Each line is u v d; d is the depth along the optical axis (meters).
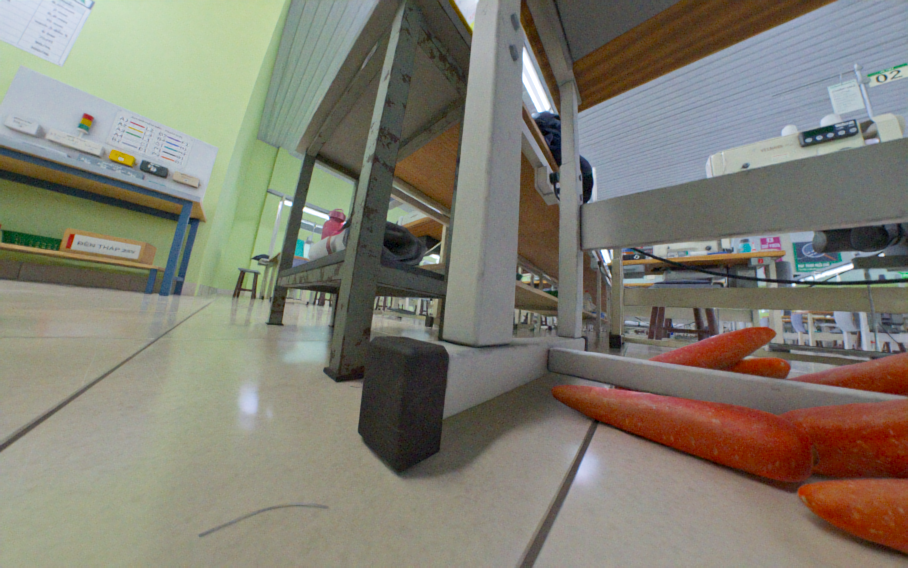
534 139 0.685
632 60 0.447
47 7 1.238
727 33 0.372
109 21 1.444
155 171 1.510
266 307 1.448
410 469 0.110
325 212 4.872
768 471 0.106
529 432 0.161
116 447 0.092
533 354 0.236
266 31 2.220
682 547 0.074
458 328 0.172
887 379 0.137
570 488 0.105
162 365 0.199
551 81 0.520
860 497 0.074
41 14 1.223
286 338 0.435
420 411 0.111
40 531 0.054
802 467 0.098
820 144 0.750
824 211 0.246
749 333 0.192
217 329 0.429
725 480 0.113
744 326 5.447
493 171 0.182
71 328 0.277
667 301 1.172
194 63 1.819
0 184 1.157
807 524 0.083
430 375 0.117
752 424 0.114
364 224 0.257
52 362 0.165
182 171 1.649
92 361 0.181
